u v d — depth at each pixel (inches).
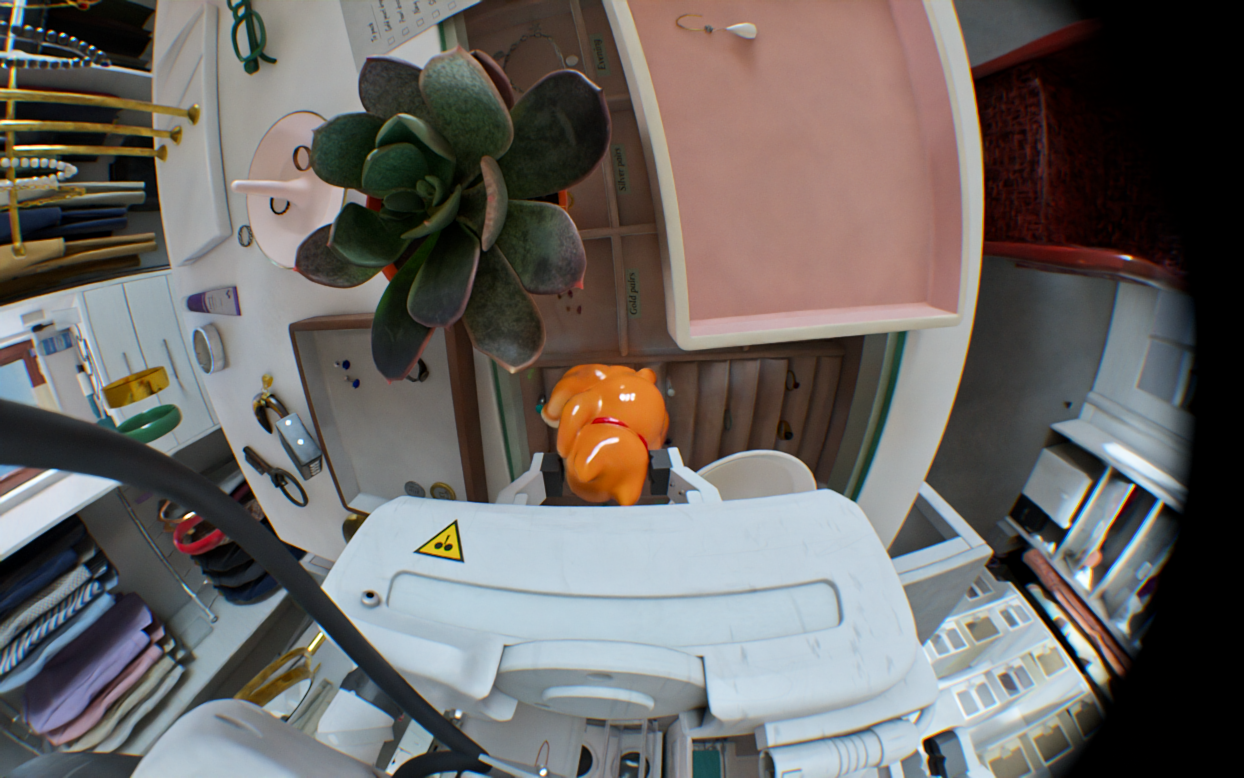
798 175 4.60
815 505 3.25
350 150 3.38
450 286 3.47
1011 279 16.34
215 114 8.02
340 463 11.06
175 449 37.62
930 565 6.76
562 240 3.18
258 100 7.61
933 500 9.01
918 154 3.21
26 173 14.97
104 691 17.24
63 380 30.67
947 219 3.12
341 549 15.08
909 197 3.66
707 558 3.23
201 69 6.94
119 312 29.78
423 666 2.43
